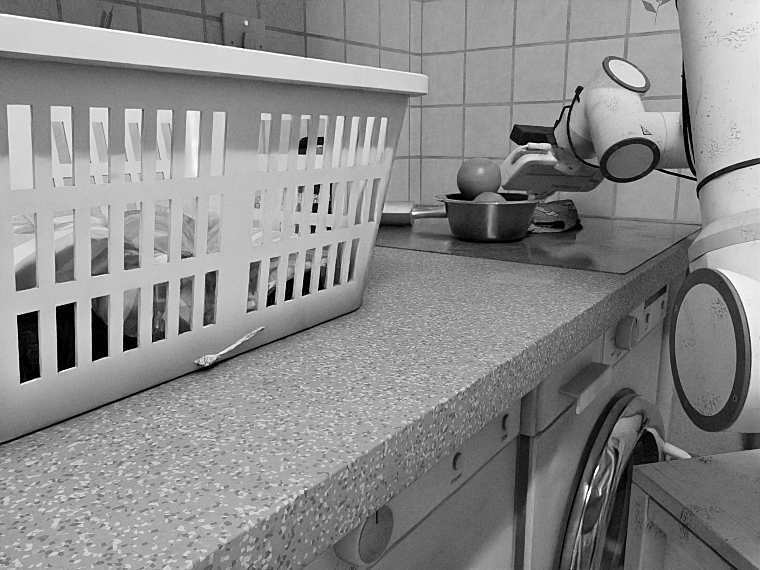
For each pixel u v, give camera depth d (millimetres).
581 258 835
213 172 728
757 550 478
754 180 451
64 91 314
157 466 319
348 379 431
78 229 341
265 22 1049
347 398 400
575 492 912
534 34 1268
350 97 500
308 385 421
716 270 445
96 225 436
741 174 458
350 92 498
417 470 379
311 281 527
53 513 279
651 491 577
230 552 262
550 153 1052
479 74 1351
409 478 373
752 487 564
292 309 515
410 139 1431
